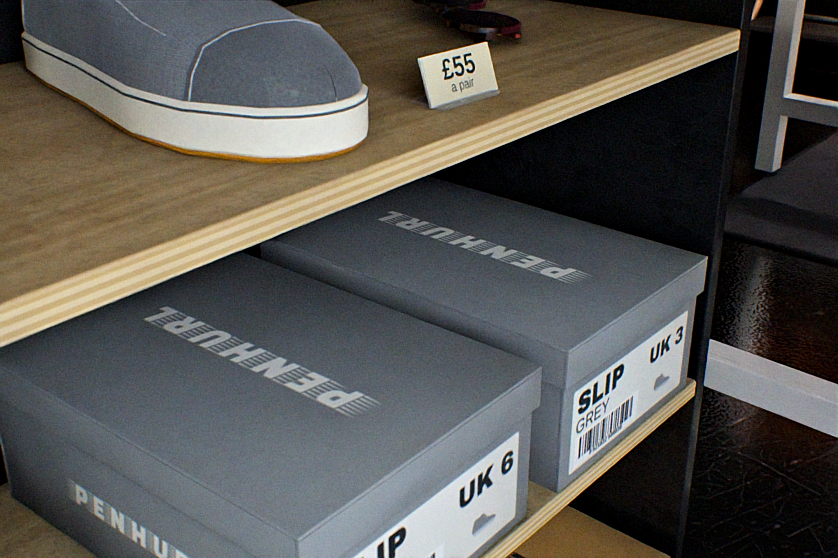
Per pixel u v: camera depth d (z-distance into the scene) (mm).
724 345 1512
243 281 858
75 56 627
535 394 739
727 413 1764
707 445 1679
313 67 536
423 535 679
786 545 1460
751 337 2004
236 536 609
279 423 669
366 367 733
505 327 788
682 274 872
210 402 692
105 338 771
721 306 2121
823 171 2828
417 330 782
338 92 541
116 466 676
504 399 706
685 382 954
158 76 550
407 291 845
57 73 650
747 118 3296
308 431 661
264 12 572
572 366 765
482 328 804
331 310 812
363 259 898
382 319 798
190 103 540
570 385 771
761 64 3919
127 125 576
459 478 695
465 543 726
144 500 675
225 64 533
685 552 1447
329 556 596
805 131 3174
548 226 964
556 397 782
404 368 732
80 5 605
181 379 718
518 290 843
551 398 786
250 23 555
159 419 673
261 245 951
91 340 768
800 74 3787
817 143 3045
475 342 765
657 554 1038
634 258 899
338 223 970
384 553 648
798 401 1409
